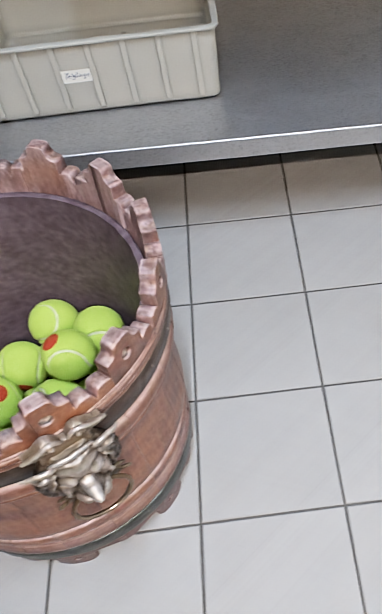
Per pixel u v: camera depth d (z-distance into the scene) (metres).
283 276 1.096
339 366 0.982
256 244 1.143
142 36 0.894
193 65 0.951
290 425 0.924
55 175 0.689
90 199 0.694
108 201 0.672
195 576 0.803
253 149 0.960
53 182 0.699
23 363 0.791
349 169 1.255
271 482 0.873
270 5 1.171
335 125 0.953
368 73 1.031
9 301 0.832
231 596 0.787
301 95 1.000
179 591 0.793
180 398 0.749
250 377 0.975
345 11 1.150
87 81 0.945
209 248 1.140
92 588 0.798
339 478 0.876
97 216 0.691
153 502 0.785
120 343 0.519
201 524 0.844
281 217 1.182
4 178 0.703
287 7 1.165
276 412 0.938
